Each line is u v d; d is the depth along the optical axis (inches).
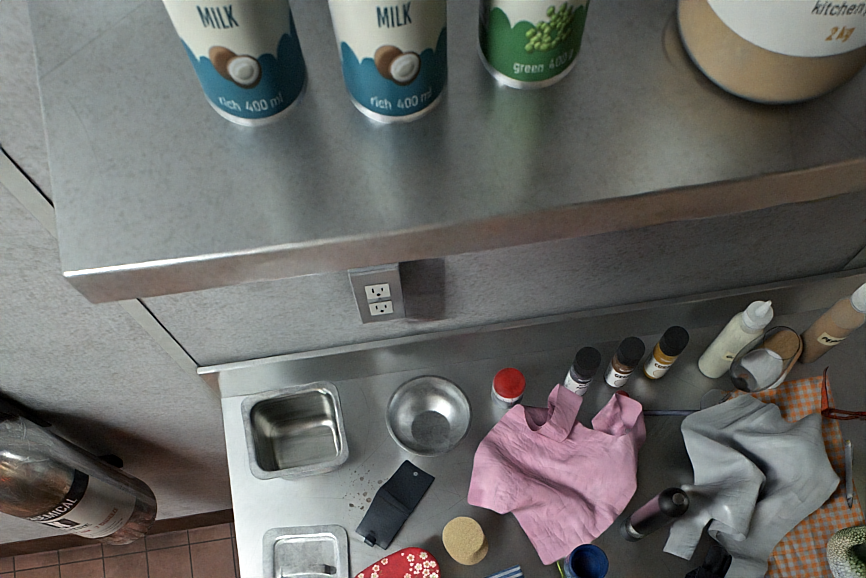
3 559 76.52
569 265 34.67
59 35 15.81
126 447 49.62
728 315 42.46
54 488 39.85
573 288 37.08
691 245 34.71
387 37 13.50
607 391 42.91
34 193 24.41
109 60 15.74
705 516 40.81
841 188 16.44
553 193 15.34
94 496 43.83
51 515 41.75
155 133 15.47
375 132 15.54
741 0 13.90
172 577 76.36
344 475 41.87
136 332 34.39
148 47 15.80
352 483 41.79
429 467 42.00
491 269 33.86
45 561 76.52
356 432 42.32
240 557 40.98
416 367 42.67
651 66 15.87
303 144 15.47
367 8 12.98
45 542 72.60
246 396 42.64
